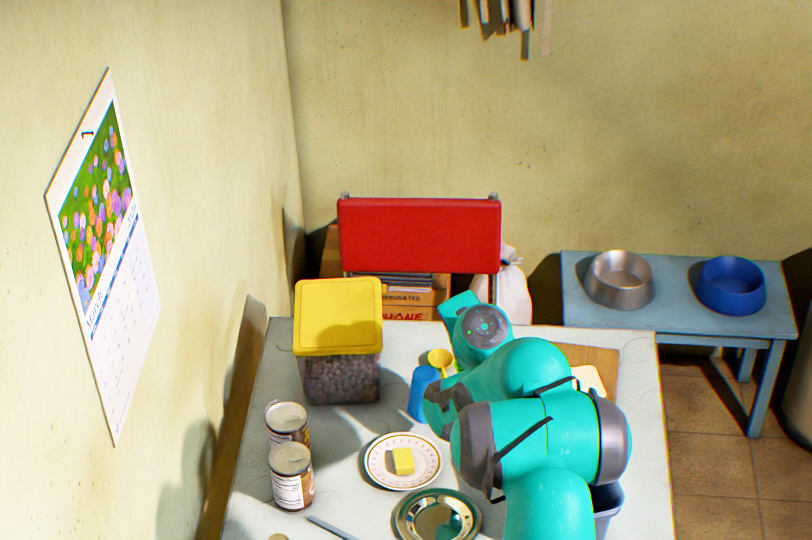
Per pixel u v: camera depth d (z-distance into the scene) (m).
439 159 2.946
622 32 2.559
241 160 2.339
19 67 1.206
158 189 1.763
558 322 3.285
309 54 2.778
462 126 2.854
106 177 1.506
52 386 1.379
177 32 1.808
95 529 1.569
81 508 1.509
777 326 2.742
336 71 2.802
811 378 2.845
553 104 2.750
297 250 3.091
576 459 1.339
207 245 2.095
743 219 2.881
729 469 2.986
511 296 2.972
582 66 2.652
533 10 2.516
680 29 2.519
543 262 3.133
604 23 2.552
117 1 1.505
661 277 2.910
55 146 1.330
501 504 2.058
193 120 1.943
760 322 2.759
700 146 2.746
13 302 1.246
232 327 2.342
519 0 2.478
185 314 1.970
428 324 2.383
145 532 1.808
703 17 2.482
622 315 2.836
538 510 1.288
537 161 2.888
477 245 2.573
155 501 1.855
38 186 1.289
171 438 1.928
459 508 2.059
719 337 2.813
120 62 1.539
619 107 2.715
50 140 1.313
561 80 2.694
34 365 1.319
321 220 3.173
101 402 1.558
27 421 1.309
